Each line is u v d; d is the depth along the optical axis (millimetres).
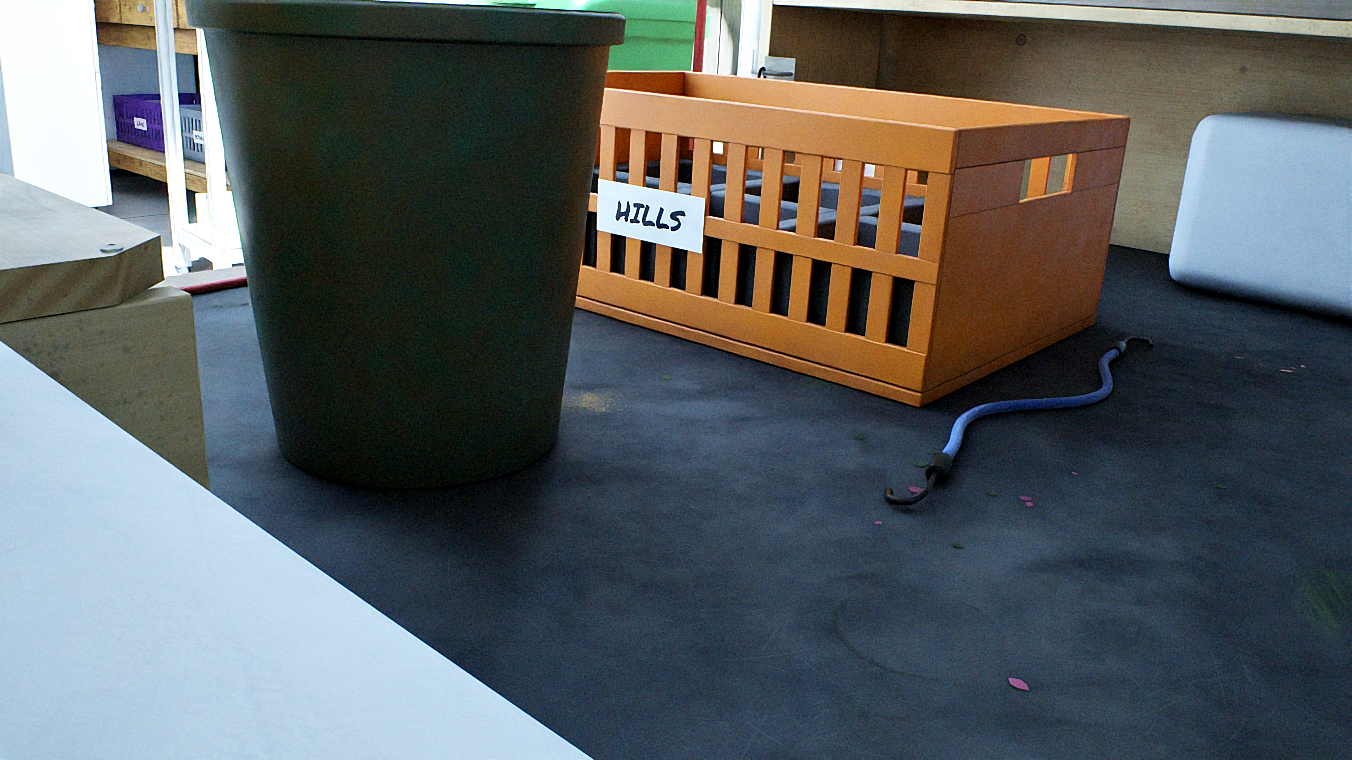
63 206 455
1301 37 1088
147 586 110
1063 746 412
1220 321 1085
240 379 759
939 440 720
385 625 116
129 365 388
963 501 628
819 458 679
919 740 412
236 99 536
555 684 435
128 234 408
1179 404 821
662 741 404
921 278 754
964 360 817
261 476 607
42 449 143
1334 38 1017
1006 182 796
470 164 535
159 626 103
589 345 883
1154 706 440
